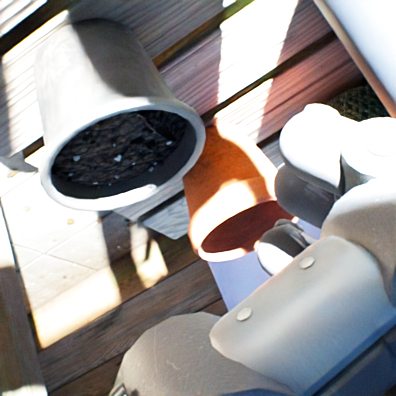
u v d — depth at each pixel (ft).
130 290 7.740
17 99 0.996
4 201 5.889
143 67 0.867
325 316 0.229
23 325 3.652
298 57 1.207
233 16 1.027
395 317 0.229
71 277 7.894
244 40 1.083
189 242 7.562
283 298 0.241
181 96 1.153
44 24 0.894
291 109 1.340
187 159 0.947
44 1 0.852
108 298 7.853
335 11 0.850
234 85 1.186
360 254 0.240
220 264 3.585
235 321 0.247
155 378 0.238
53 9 0.893
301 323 0.230
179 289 7.427
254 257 3.301
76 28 0.888
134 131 0.863
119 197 0.979
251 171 1.176
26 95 0.996
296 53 1.211
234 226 1.341
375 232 0.245
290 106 1.328
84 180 0.928
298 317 0.232
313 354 0.226
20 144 1.095
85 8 0.889
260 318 0.239
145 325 7.491
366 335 0.227
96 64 0.839
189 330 0.261
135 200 0.983
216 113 1.256
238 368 0.226
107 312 7.816
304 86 1.282
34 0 0.844
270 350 0.228
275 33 1.099
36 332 8.208
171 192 1.456
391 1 0.777
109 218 6.951
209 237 1.298
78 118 0.773
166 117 0.868
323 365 0.225
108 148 0.875
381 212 0.251
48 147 0.796
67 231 6.849
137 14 0.937
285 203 0.473
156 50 1.020
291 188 0.464
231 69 1.140
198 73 1.113
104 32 0.885
